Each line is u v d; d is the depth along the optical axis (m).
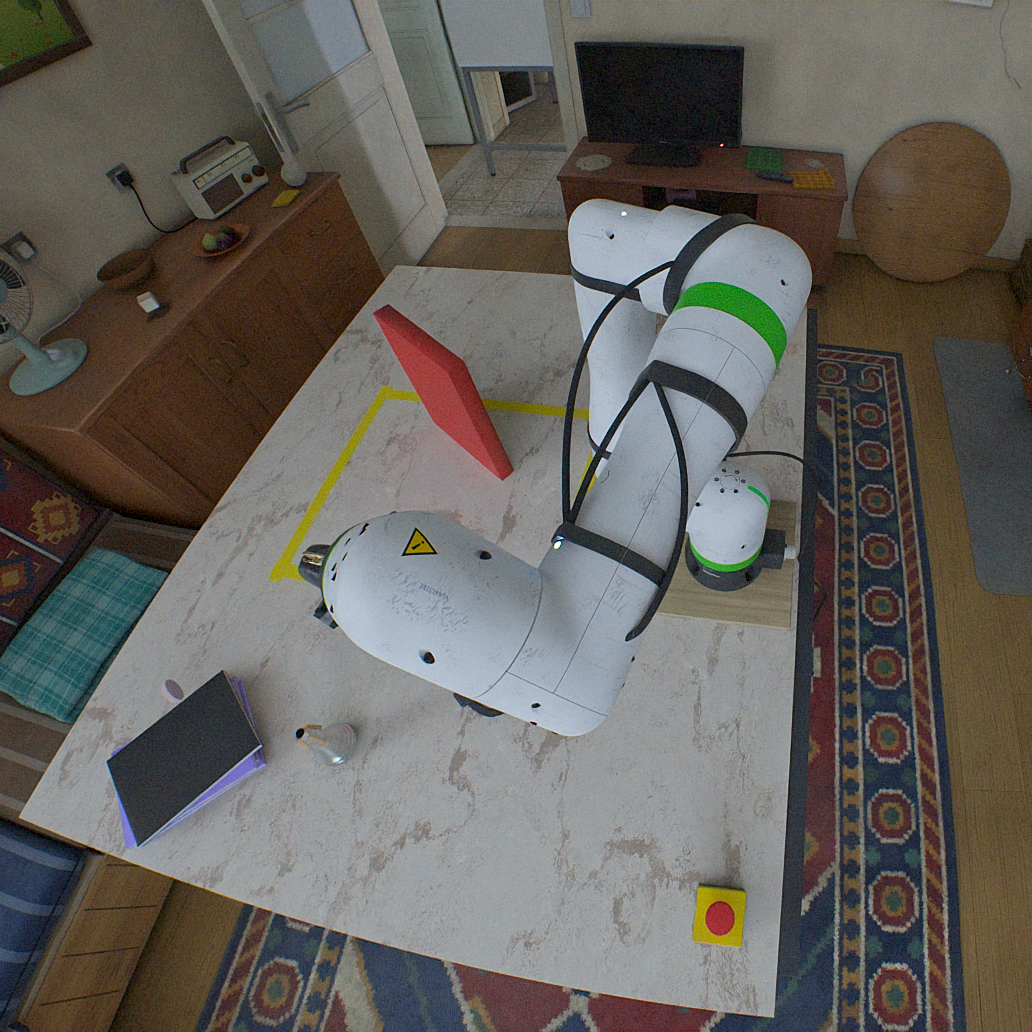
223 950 1.111
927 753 1.496
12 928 0.807
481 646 0.337
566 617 0.384
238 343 1.570
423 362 0.960
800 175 2.415
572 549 0.417
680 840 0.771
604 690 0.392
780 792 0.817
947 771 1.466
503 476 1.151
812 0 2.081
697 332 0.501
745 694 0.910
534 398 1.302
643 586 0.421
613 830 0.776
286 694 0.862
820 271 2.641
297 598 0.970
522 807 0.788
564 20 2.216
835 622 1.737
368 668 0.901
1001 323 2.705
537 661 0.359
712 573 0.979
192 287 1.437
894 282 2.873
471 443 1.117
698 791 0.815
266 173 1.882
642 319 0.685
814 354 1.429
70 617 1.130
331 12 1.980
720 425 0.489
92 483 1.370
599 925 0.698
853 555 1.885
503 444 1.215
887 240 2.756
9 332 1.105
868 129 2.481
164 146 1.575
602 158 2.476
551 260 2.899
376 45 2.266
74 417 1.121
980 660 1.670
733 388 0.496
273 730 0.824
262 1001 1.057
